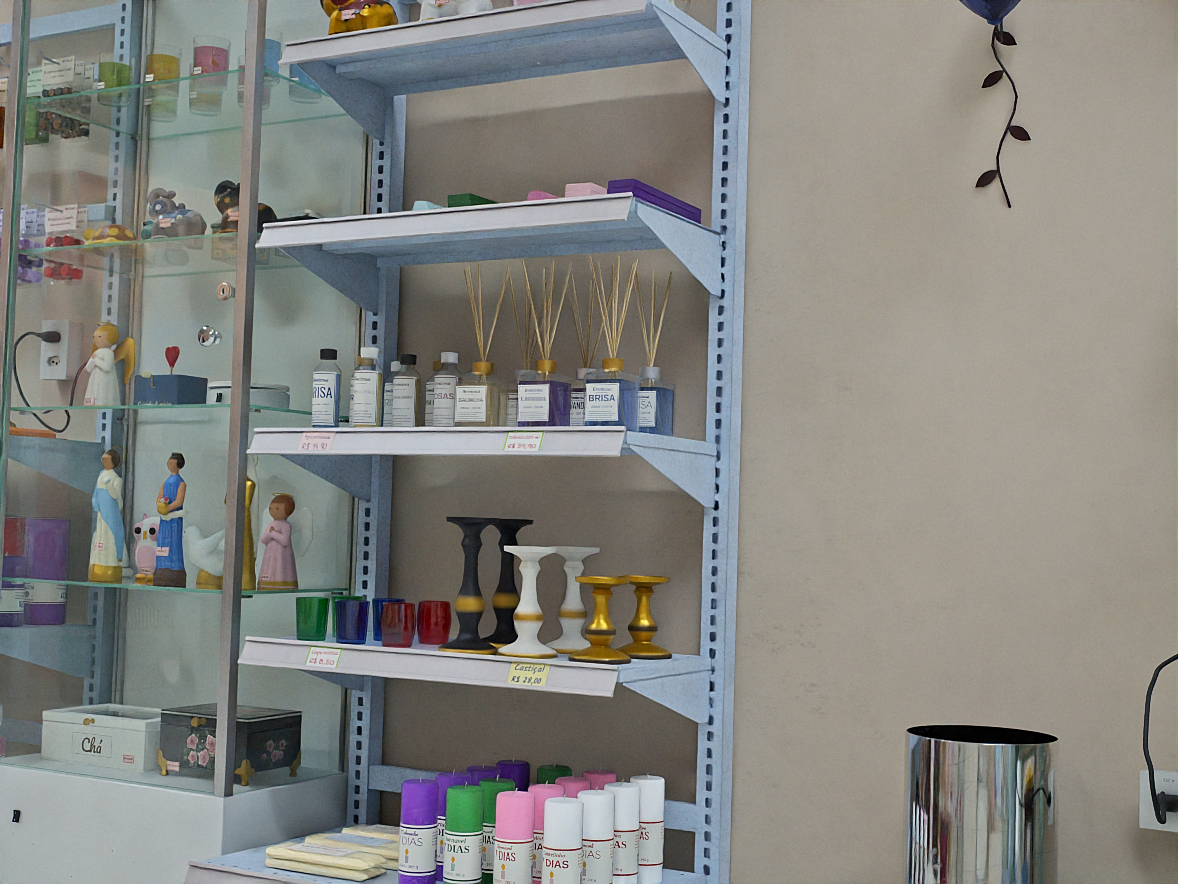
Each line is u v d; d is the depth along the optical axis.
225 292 2.543
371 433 2.376
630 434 2.180
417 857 2.221
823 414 2.404
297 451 2.420
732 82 2.456
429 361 2.764
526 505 2.649
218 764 2.487
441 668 2.280
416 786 2.228
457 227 2.311
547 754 2.599
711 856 2.391
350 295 2.695
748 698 2.434
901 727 2.315
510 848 2.142
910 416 2.338
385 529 2.755
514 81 2.715
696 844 2.404
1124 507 2.183
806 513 2.407
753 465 2.455
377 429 2.368
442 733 2.701
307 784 2.655
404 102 2.805
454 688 2.695
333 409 2.488
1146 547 2.165
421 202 2.406
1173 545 2.149
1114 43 2.229
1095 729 2.183
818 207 2.430
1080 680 2.196
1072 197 2.244
